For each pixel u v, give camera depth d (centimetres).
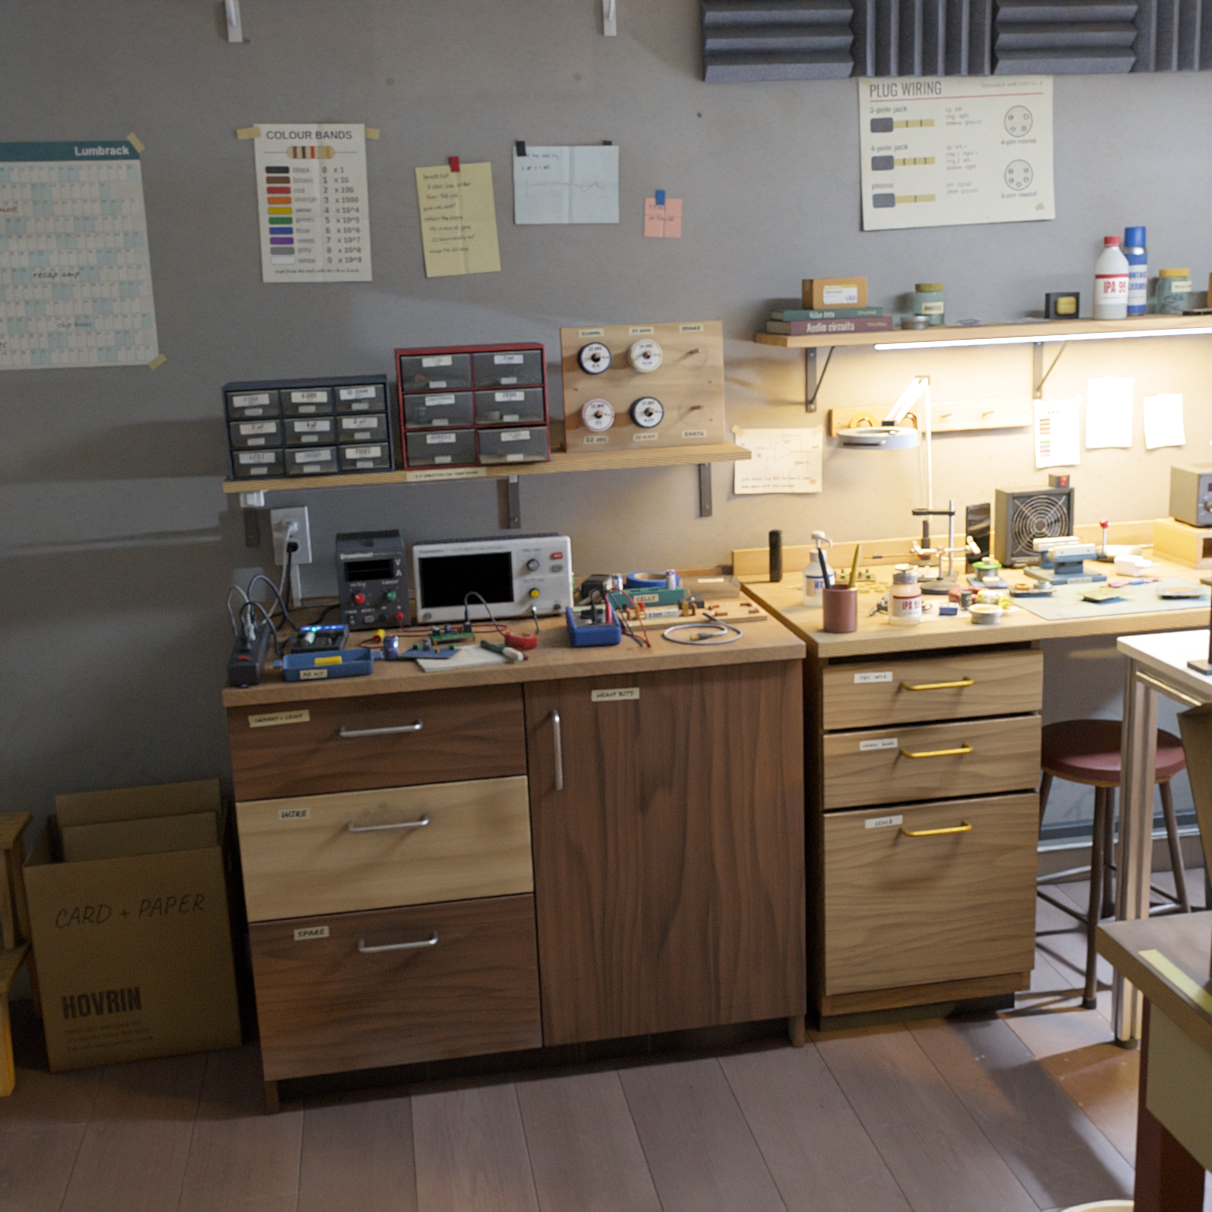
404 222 287.4
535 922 260.6
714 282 300.1
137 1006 277.6
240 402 263.4
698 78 290.9
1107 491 324.7
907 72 294.3
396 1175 241.0
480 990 259.6
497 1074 270.3
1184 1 301.5
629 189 293.3
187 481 291.1
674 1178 237.1
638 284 297.6
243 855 247.0
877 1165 238.3
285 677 241.9
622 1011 265.1
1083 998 285.1
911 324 289.8
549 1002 262.3
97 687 296.8
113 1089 270.7
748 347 304.2
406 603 275.8
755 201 298.0
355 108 281.4
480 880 255.1
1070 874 308.6
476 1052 262.0
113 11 270.8
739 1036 277.5
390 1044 258.9
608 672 249.2
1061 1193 229.3
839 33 290.0
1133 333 298.6
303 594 299.7
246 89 277.4
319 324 288.9
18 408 282.8
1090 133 306.6
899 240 304.7
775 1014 270.5
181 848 297.4
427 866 252.9
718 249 298.8
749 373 305.4
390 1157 246.0
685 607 271.3
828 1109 254.7
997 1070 264.7
